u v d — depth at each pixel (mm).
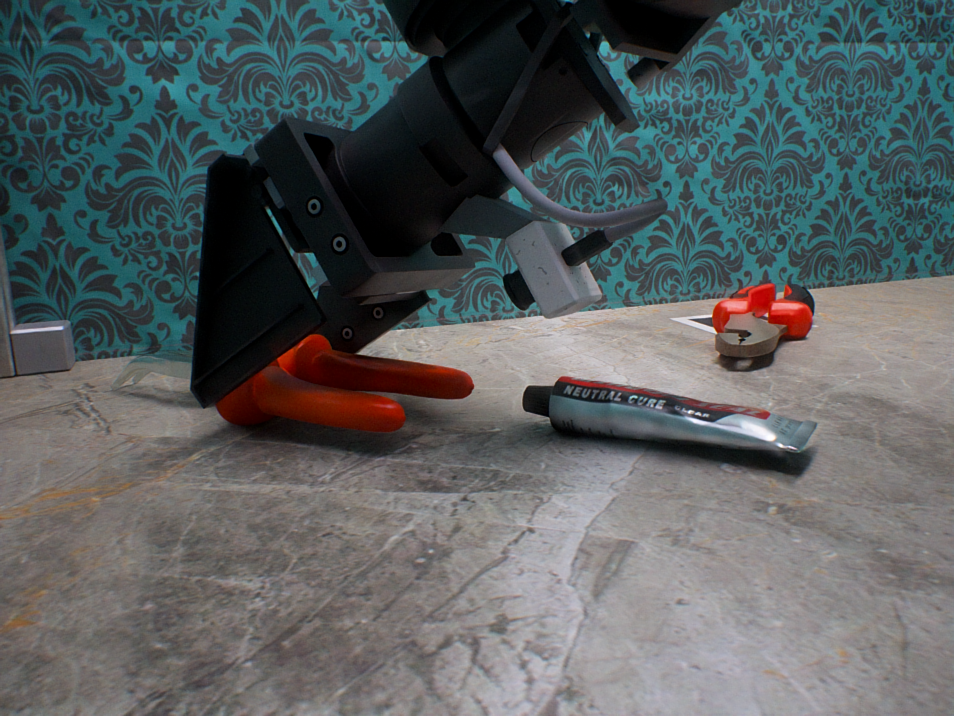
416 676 197
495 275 618
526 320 620
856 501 283
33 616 230
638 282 655
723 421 322
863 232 711
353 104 565
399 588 238
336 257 332
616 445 347
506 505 291
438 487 310
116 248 537
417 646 209
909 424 358
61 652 212
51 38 505
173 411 421
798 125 672
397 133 342
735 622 214
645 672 195
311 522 284
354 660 204
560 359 497
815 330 548
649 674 194
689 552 252
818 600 223
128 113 525
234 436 378
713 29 634
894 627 209
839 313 600
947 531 259
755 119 659
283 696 191
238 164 351
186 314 558
